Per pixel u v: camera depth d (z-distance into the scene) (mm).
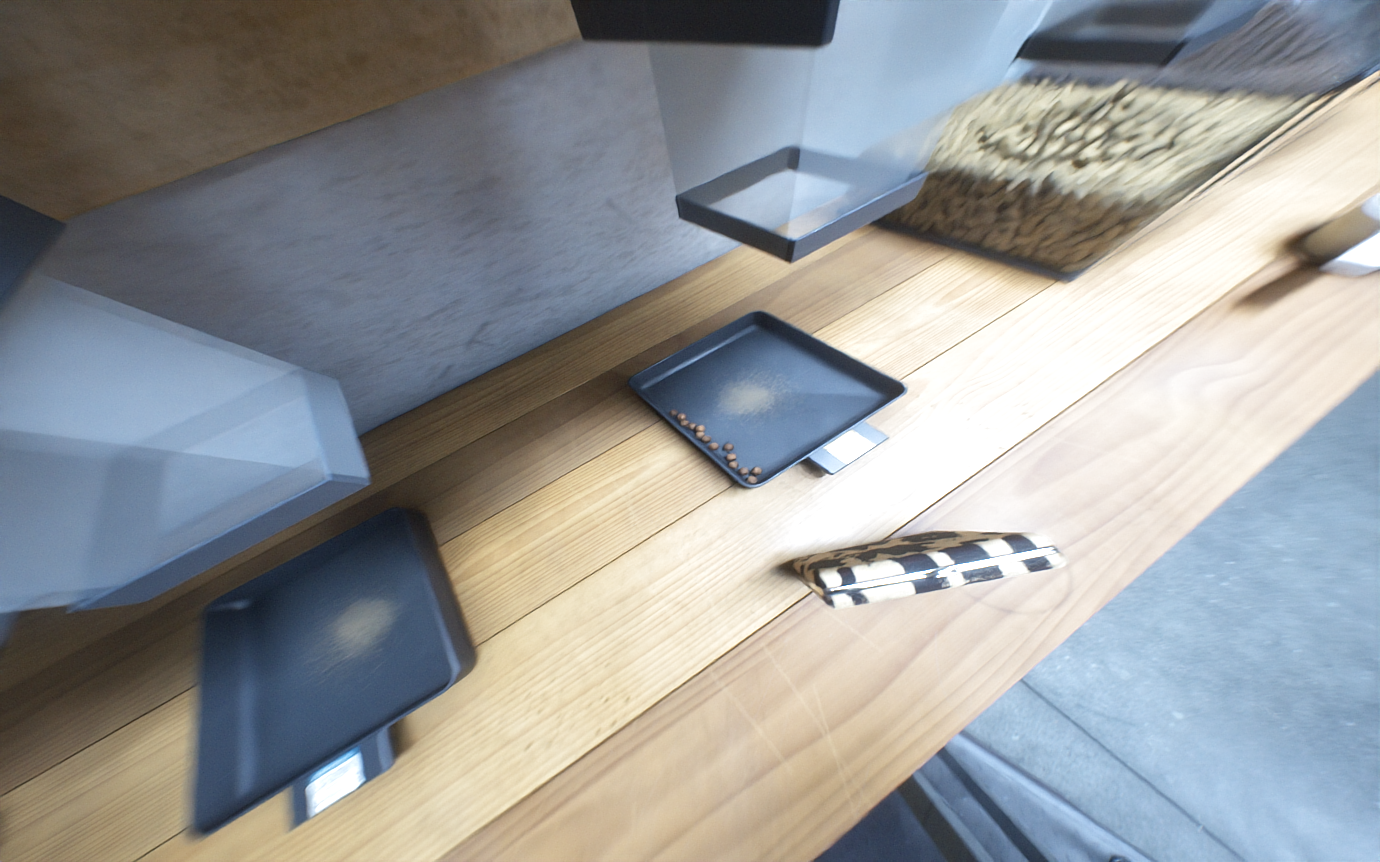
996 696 186
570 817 187
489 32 185
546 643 235
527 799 194
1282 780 640
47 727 258
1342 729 661
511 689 224
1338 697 683
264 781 215
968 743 633
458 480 321
